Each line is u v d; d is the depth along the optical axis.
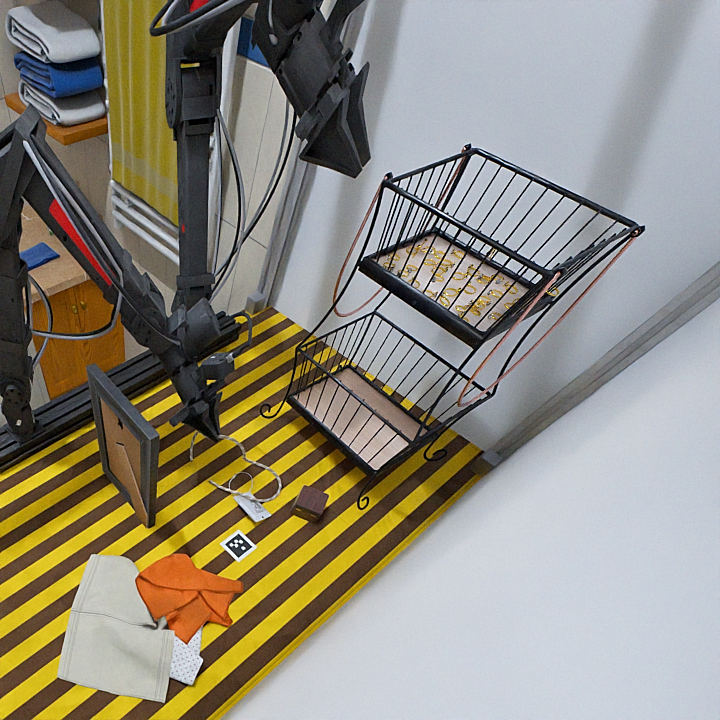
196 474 0.795
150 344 0.586
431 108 0.607
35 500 0.761
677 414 0.224
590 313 0.603
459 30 0.544
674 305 0.519
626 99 0.479
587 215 0.552
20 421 0.731
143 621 0.647
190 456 0.806
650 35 0.445
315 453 0.824
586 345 0.627
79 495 0.768
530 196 0.582
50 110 1.256
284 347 0.962
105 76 1.152
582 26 0.473
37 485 0.776
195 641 0.647
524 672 0.121
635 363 0.550
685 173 0.477
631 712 0.082
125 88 1.099
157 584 0.679
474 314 0.510
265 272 0.949
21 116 0.370
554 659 0.116
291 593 0.690
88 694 0.613
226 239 1.211
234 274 1.261
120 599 0.668
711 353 0.285
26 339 0.599
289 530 0.744
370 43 0.617
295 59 0.406
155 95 1.041
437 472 0.809
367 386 0.820
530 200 0.584
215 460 0.811
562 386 0.678
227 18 0.475
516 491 0.390
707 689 0.074
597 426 0.367
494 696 0.122
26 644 0.644
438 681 0.160
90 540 0.727
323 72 0.406
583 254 0.419
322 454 0.823
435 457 0.826
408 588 0.375
